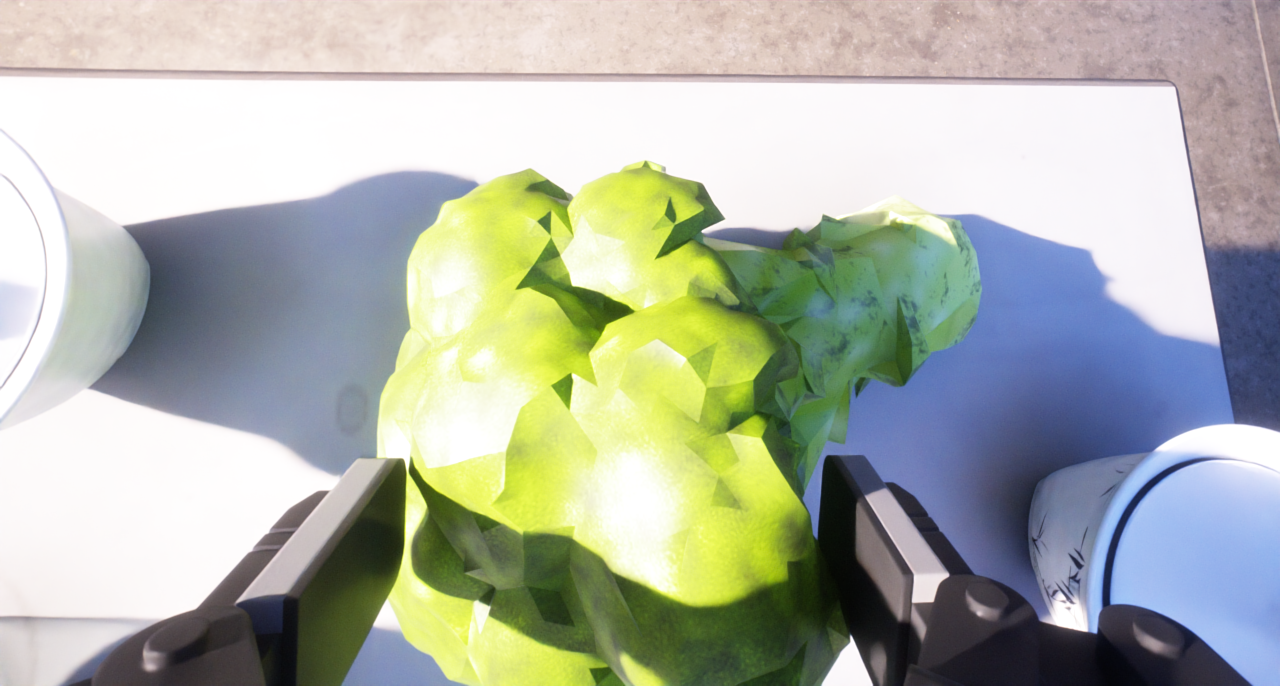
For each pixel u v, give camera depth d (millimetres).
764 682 95
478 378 107
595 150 247
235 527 208
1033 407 256
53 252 151
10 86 221
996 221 267
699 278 126
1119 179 280
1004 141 275
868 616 100
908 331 181
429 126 240
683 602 93
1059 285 267
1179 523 182
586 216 132
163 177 223
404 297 228
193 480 209
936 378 252
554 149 245
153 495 206
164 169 223
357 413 219
